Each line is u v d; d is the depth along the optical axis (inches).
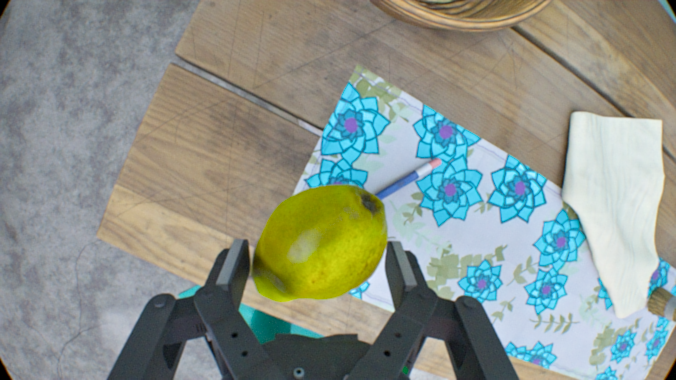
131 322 40.91
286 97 10.27
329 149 10.61
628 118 11.88
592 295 12.74
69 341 40.14
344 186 6.25
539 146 11.55
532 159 11.58
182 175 10.19
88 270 39.36
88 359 40.79
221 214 10.49
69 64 35.91
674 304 11.87
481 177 11.38
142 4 36.16
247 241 6.77
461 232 11.54
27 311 38.86
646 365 14.06
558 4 10.96
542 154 11.61
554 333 12.73
